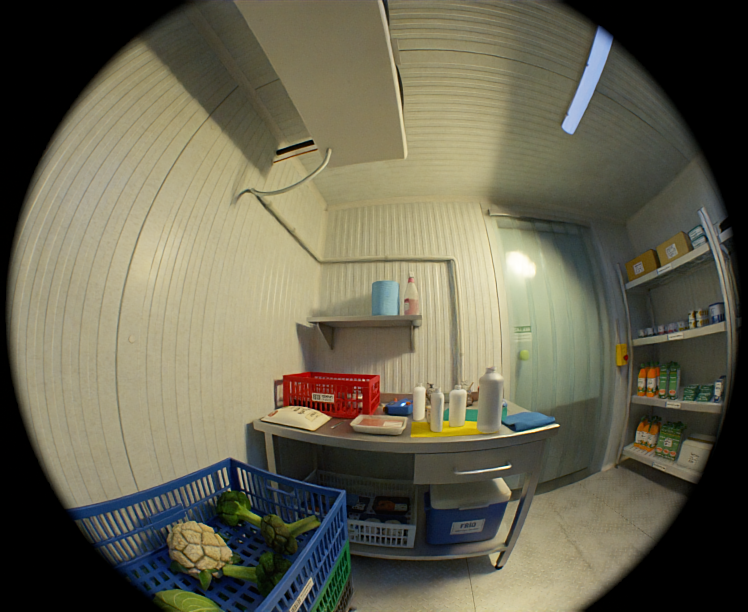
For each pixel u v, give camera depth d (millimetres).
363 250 1451
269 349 932
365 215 1504
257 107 630
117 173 195
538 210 1274
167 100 226
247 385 759
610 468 720
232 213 672
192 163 431
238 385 708
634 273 845
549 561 297
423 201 1445
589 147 601
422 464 577
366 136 640
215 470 429
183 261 483
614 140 442
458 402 711
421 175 1217
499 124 720
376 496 950
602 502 466
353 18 184
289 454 966
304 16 157
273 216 945
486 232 1323
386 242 1433
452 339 1245
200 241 540
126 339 295
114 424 210
